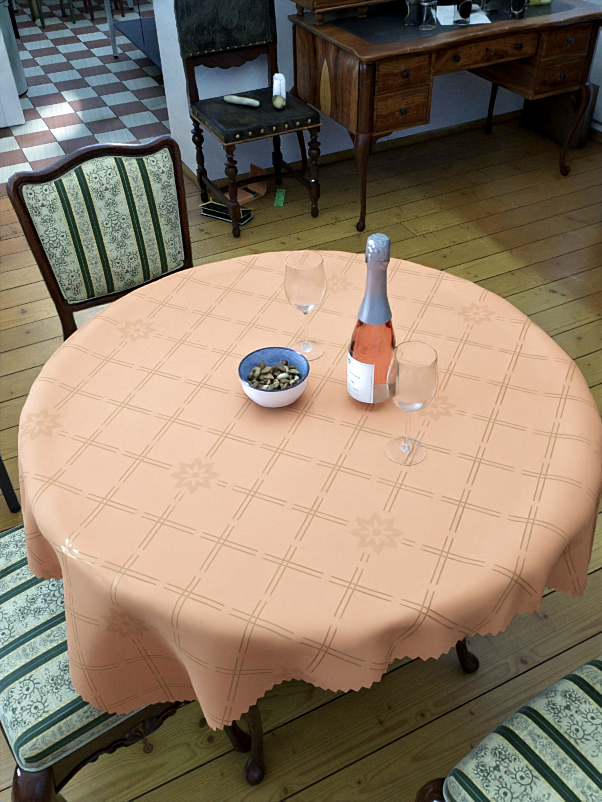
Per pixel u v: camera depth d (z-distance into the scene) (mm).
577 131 3987
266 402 1328
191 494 1220
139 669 1228
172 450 1297
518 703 1738
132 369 1470
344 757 1655
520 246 3299
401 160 4010
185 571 1105
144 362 1486
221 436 1321
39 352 2799
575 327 2837
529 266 3172
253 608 1052
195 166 3786
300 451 1288
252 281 1702
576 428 1301
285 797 1595
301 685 1783
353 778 1621
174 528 1167
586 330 2820
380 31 3149
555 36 3293
